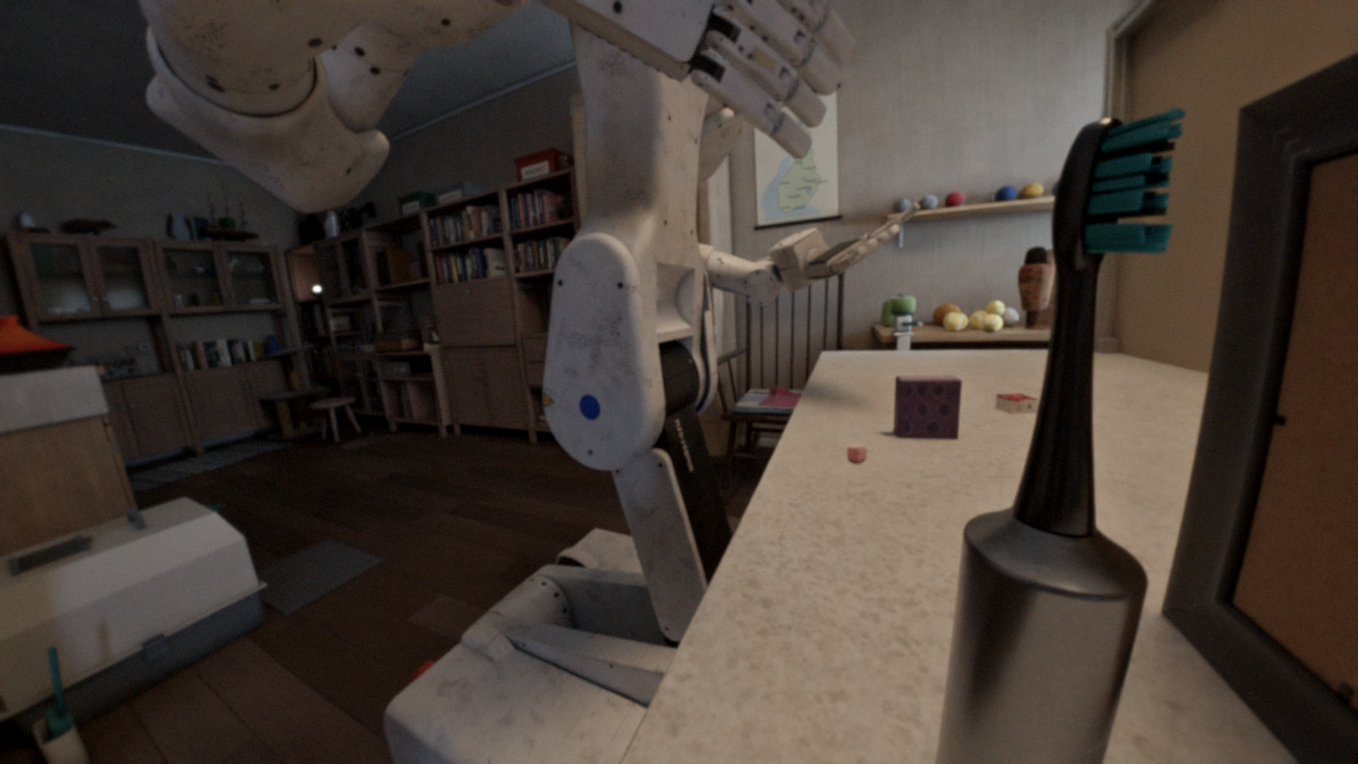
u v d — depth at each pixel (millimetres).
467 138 2976
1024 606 53
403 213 3010
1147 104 799
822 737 151
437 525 1764
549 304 2957
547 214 2478
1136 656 169
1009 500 313
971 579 61
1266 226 141
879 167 1967
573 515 1792
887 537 279
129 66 1959
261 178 287
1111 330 950
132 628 914
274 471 2569
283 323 3787
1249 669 142
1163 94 751
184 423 2943
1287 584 131
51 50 1719
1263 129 138
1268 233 140
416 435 3243
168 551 996
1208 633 163
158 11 130
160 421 2818
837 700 166
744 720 161
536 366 2691
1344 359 115
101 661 860
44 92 2001
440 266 2929
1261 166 141
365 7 181
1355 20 411
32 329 2230
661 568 514
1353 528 111
